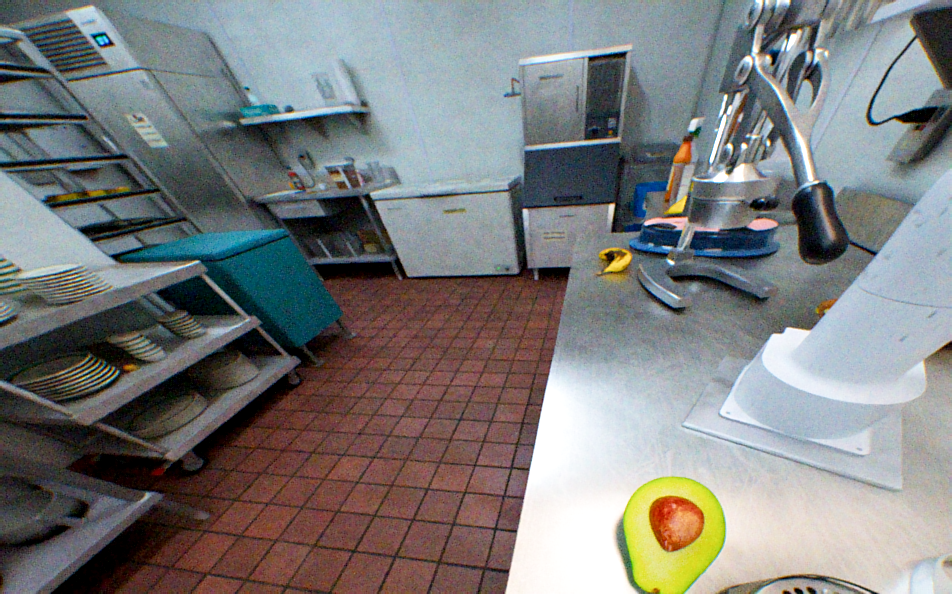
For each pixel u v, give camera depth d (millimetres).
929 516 263
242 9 2172
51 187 2769
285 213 2730
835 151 918
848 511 272
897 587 227
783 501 283
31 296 1091
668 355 470
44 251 1249
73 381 1084
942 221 186
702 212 507
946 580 215
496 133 2560
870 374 263
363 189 2506
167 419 1364
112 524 967
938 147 641
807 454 310
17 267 1056
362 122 2601
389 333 2308
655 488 260
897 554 243
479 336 2168
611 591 239
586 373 451
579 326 559
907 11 520
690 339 498
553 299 2542
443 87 2371
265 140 2740
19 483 1039
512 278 2979
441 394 1708
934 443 317
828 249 372
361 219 3305
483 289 2824
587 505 295
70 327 1327
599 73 1947
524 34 2102
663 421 369
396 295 2877
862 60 844
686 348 480
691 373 433
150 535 1189
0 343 873
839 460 302
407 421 1564
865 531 258
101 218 3065
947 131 627
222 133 2423
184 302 1673
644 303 608
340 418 1621
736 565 246
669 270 656
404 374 1884
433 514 1164
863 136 825
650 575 230
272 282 1670
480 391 1702
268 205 2720
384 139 2692
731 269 627
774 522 269
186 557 1111
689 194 573
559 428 373
